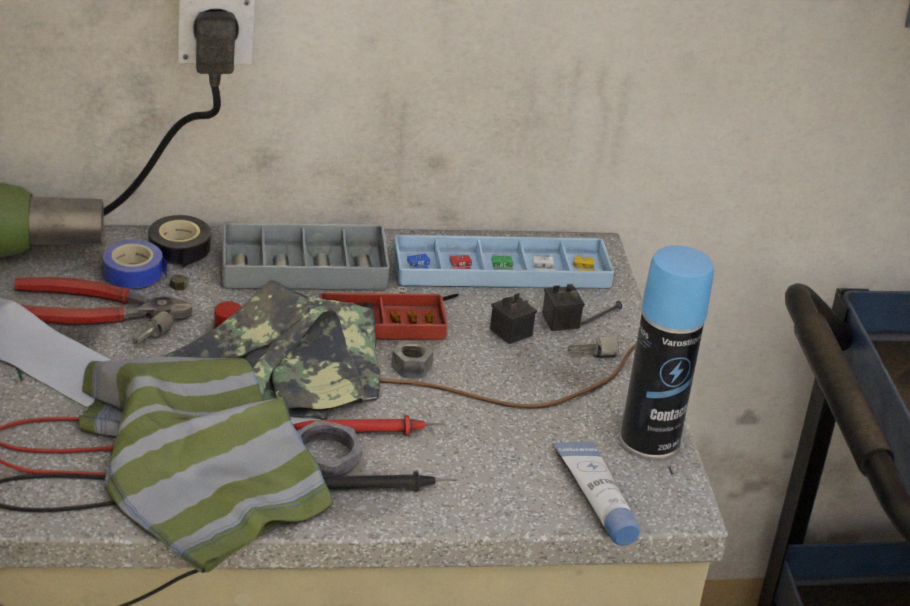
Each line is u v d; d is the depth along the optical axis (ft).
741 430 6.016
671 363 4.343
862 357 5.315
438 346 4.853
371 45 5.034
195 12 4.738
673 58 5.183
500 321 4.892
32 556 4.038
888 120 5.397
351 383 4.583
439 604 4.350
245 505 4.122
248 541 4.066
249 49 4.821
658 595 4.432
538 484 4.378
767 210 5.526
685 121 5.308
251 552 4.113
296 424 4.448
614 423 4.627
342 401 4.537
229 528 4.087
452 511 4.256
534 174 5.344
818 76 5.278
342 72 5.070
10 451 4.273
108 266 4.924
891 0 5.163
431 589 4.318
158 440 4.195
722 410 5.955
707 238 5.556
